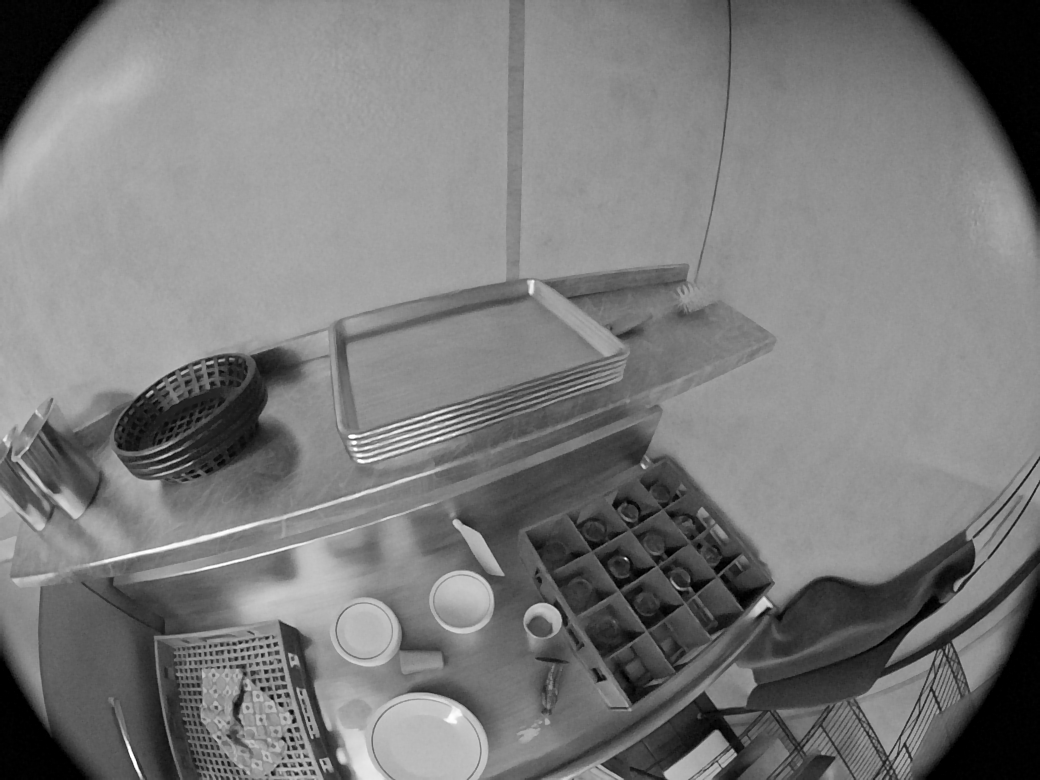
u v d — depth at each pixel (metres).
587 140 0.452
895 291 0.320
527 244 0.536
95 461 0.284
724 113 0.489
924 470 0.303
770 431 0.679
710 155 0.552
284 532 0.293
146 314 0.304
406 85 0.309
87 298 0.224
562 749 0.511
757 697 0.589
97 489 0.250
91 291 0.224
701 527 0.925
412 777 0.417
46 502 0.174
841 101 0.245
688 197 0.604
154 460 0.229
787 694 0.485
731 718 0.839
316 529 0.688
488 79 0.340
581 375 0.368
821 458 0.552
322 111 0.287
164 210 0.248
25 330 0.141
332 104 0.286
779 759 0.407
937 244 0.201
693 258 0.725
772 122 0.408
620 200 0.550
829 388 0.510
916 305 0.283
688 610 0.636
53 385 0.221
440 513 0.801
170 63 0.124
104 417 0.309
